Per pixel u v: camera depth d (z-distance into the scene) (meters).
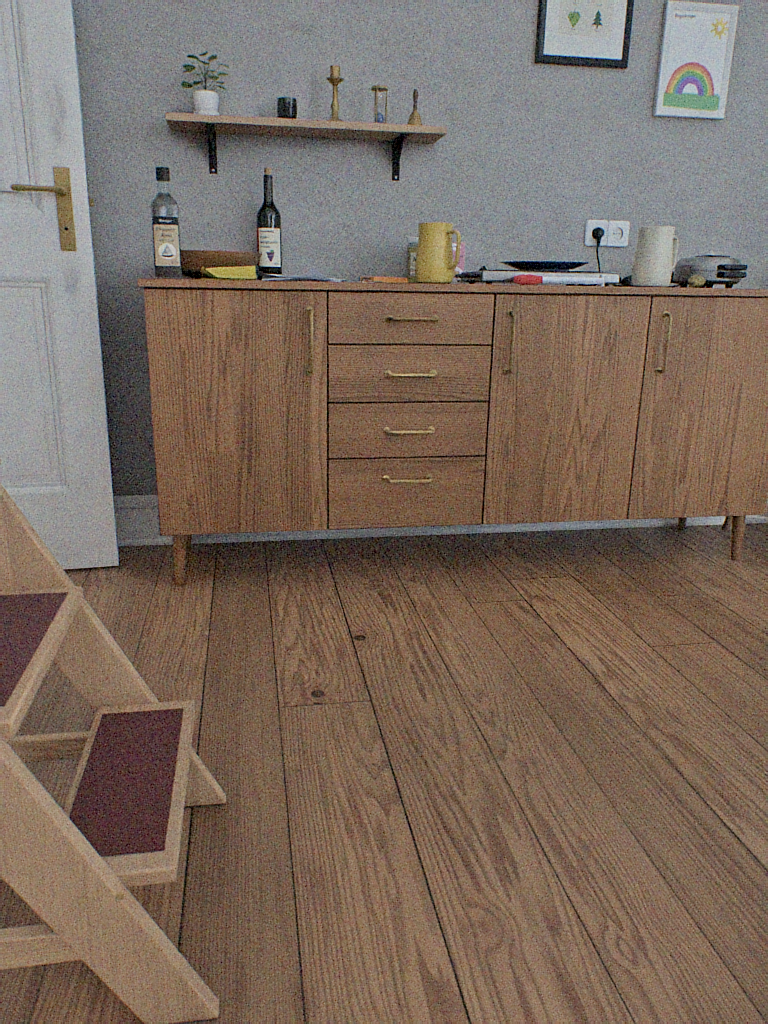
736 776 1.424
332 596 2.210
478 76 2.392
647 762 1.461
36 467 2.267
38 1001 0.959
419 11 2.315
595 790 1.377
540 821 1.294
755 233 2.677
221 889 1.138
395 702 1.655
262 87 2.303
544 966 1.019
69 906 0.861
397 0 2.297
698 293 2.213
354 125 2.226
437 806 1.327
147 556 2.506
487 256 2.549
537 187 2.514
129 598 2.173
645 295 2.224
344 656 1.855
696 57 2.468
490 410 2.221
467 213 2.501
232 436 2.121
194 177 2.341
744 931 1.081
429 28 2.332
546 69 2.418
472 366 2.178
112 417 2.497
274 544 2.641
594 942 1.058
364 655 1.862
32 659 0.945
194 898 1.121
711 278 2.322
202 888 1.140
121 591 2.221
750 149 2.593
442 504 2.279
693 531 2.861
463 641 1.944
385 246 2.488
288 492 2.192
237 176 2.359
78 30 2.188
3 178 2.047
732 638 1.987
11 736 0.819
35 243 2.100
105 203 2.321
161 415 2.075
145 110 2.270
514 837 1.256
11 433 2.225
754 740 1.538
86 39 2.197
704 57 2.472
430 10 2.319
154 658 1.830
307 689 1.702
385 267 2.506
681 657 1.880
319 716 1.597
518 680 1.756
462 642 1.939
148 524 2.598
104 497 2.331
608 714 1.623
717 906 1.123
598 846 1.239
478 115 2.423
